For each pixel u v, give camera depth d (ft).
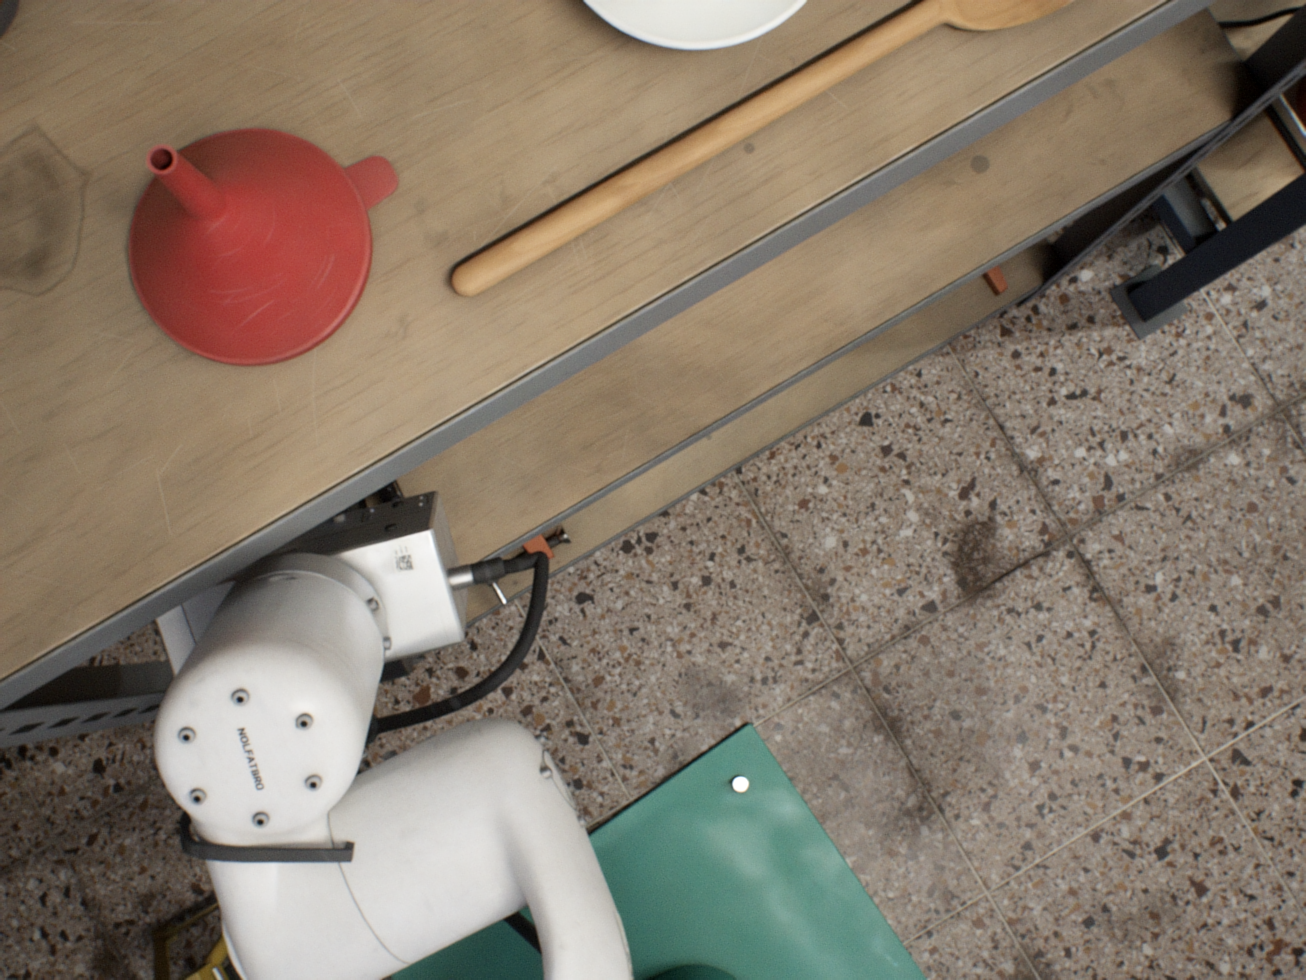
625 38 1.741
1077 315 5.366
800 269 3.381
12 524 1.679
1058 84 1.819
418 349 1.700
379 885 1.631
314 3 1.747
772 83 1.734
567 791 1.742
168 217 1.575
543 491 3.326
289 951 1.635
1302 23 3.164
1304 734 5.196
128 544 1.676
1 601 1.670
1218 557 5.266
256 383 1.696
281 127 1.730
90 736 5.210
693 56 1.738
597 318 1.703
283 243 1.593
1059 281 5.380
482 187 1.721
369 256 1.695
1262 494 5.291
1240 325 5.359
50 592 1.671
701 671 5.228
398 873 1.631
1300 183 3.958
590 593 5.260
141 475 1.685
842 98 1.732
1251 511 5.284
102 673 2.506
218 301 1.610
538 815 1.628
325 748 1.590
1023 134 3.414
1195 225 4.712
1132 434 5.317
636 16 1.679
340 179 1.693
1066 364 5.346
